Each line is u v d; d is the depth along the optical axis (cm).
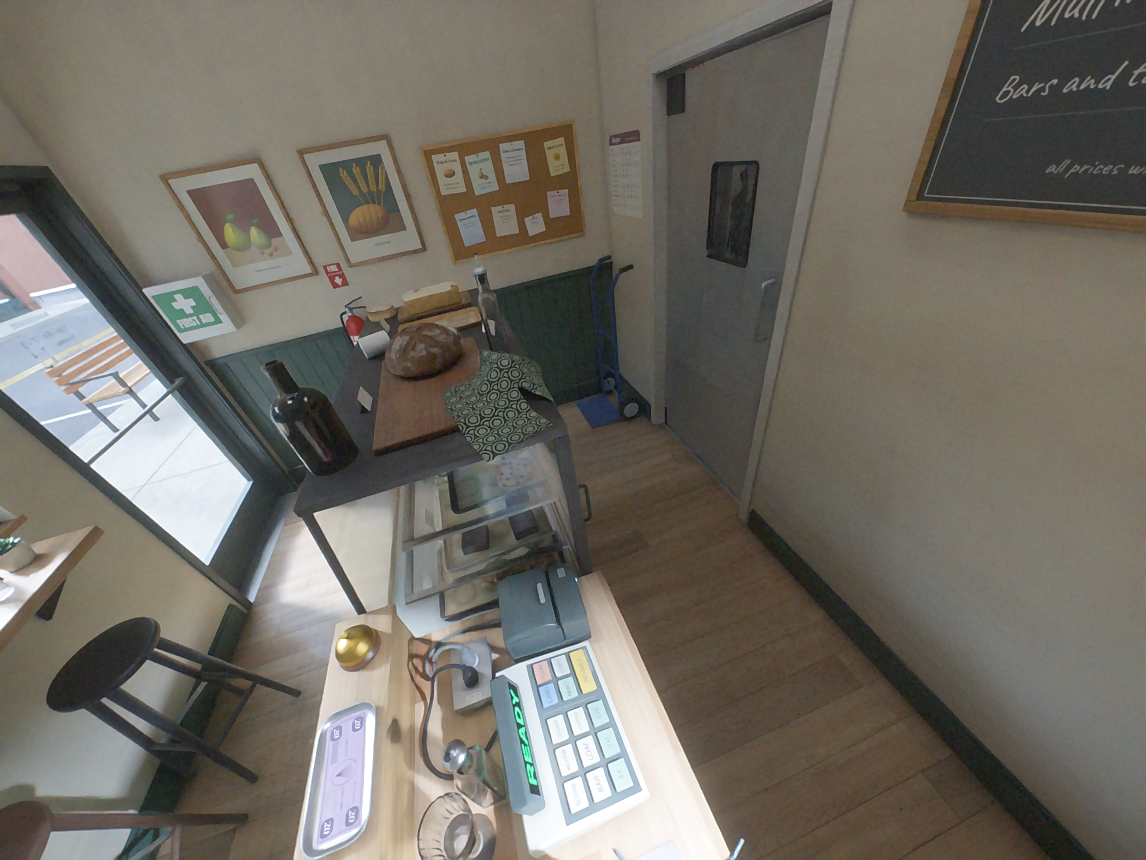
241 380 251.8
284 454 287.6
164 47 168.7
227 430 253.5
